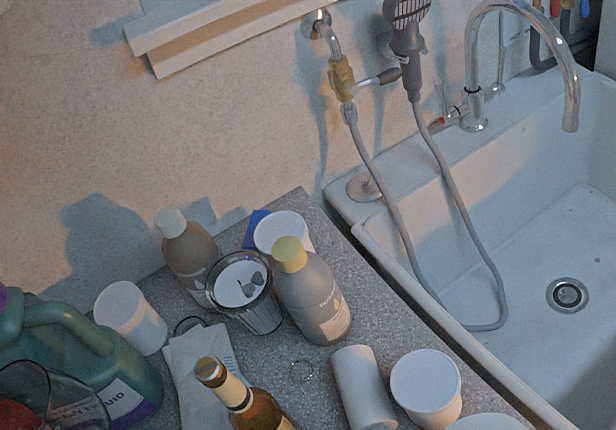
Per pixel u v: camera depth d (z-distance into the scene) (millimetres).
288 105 704
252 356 551
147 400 448
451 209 924
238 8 527
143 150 552
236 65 612
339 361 517
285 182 761
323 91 743
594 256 1101
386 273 786
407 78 766
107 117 497
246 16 581
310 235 709
